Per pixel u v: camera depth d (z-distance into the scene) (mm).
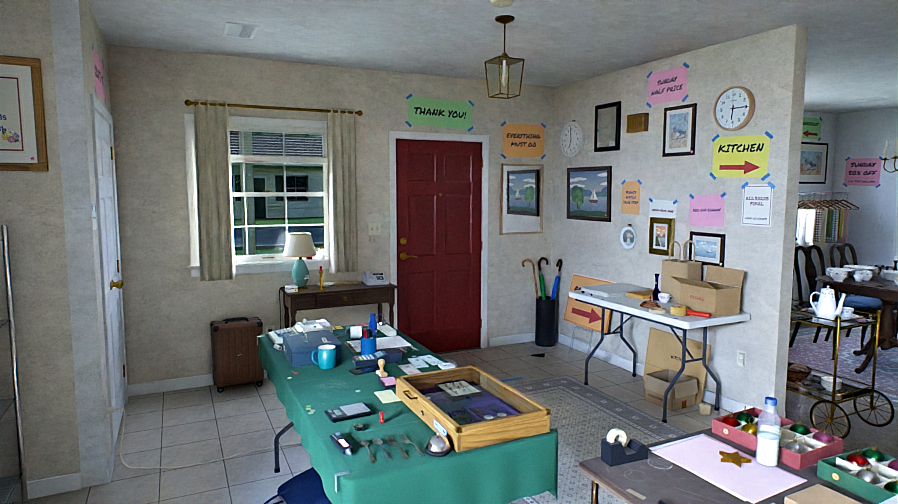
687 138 4297
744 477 1713
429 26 3618
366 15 3389
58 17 2792
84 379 2979
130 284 4284
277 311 4776
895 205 7241
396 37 3885
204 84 4380
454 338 5537
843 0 3103
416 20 3489
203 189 4337
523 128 5660
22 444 2820
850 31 3716
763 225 3791
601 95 5157
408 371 2622
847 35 3813
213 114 4347
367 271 4970
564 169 5687
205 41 4001
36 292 2854
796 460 1764
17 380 2787
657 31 3724
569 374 4872
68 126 2849
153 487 3026
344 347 3018
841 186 7816
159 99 4257
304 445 2121
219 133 4356
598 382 4673
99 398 3017
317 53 4353
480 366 5085
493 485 1859
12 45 2724
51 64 2796
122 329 4144
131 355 4330
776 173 3696
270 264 4673
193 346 4515
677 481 1690
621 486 1661
